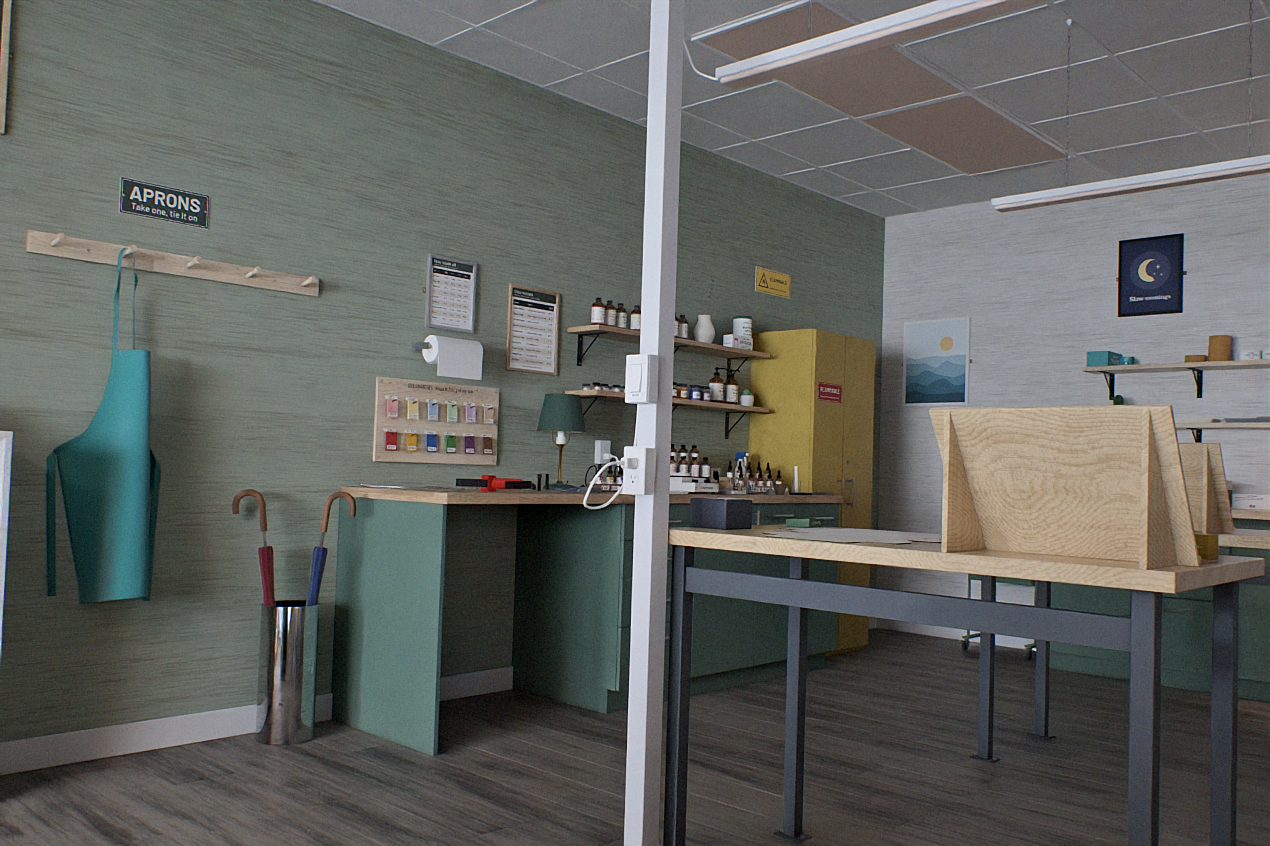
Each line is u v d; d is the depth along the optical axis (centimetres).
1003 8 234.3
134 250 341.9
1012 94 474.7
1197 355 557.4
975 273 661.6
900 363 694.8
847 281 673.8
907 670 545.8
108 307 345.9
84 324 340.5
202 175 368.8
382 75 422.2
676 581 255.8
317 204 401.2
